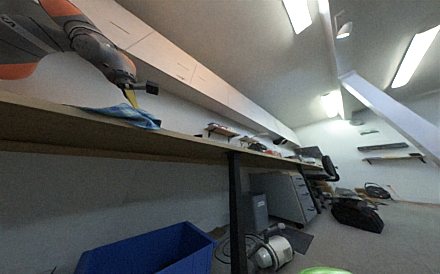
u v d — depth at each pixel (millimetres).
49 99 579
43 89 581
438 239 725
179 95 1202
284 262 502
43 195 452
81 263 328
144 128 316
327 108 2488
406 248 635
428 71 1633
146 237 490
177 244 550
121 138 408
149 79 998
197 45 1324
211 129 1236
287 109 2634
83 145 522
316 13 1051
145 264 453
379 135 2256
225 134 1393
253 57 1456
